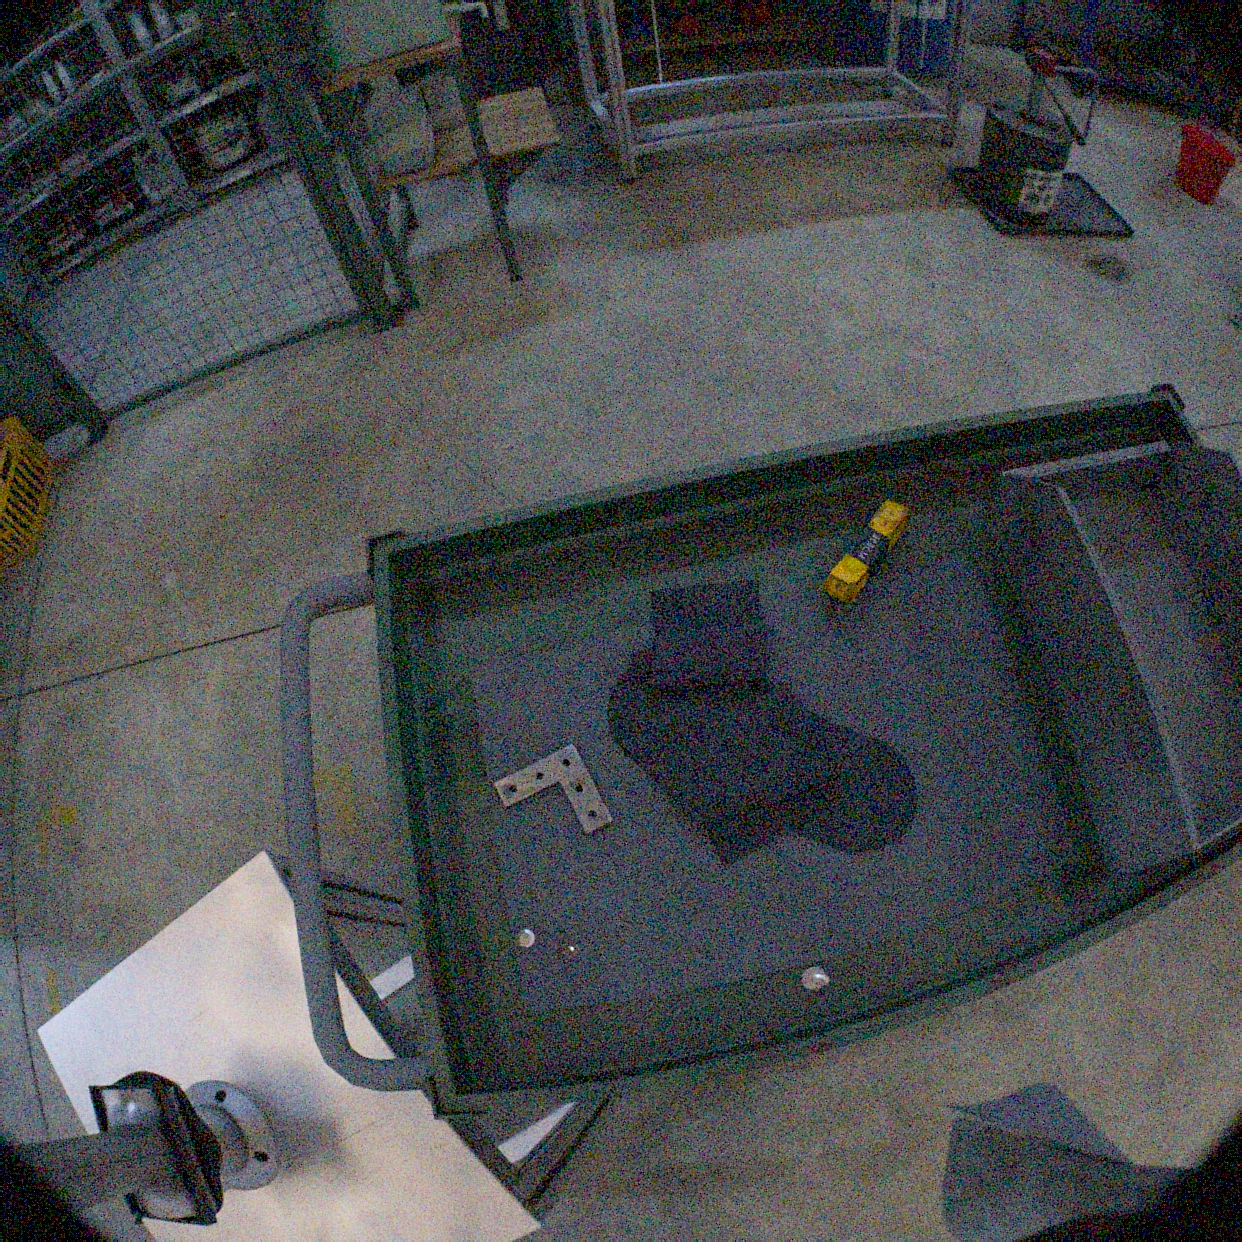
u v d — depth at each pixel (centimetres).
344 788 132.1
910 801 46.2
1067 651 45.2
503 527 55.6
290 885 53.8
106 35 154.4
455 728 52.7
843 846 45.5
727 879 45.8
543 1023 42.9
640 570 56.6
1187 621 48.3
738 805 46.2
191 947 50.6
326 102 127.1
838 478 58.0
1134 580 50.6
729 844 46.7
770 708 49.0
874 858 45.1
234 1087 44.4
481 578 57.9
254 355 184.7
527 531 56.7
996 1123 20.4
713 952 43.8
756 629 51.3
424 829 48.7
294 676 51.3
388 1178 41.2
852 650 51.7
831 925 43.6
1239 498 41.7
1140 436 57.1
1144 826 36.8
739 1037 41.1
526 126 160.2
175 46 98.0
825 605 53.0
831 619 53.0
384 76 132.0
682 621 54.0
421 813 49.0
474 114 140.3
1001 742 47.2
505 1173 43.2
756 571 55.5
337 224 155.4
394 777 47.5
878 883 44.4
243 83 202.1
